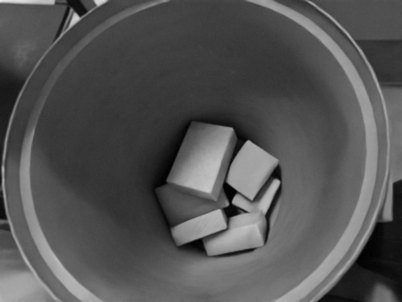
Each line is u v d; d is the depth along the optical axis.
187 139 0.716
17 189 0.324
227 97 0.653
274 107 0.582
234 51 0.488
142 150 0.669
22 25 0.613
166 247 0.618
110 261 0.386
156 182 0.787
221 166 0.671
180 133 0.784
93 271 0.329
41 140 0.368
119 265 0.393
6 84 0.567
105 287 0.311
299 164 0.597
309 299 0.240
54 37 0.588
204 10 0.410
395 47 0.697
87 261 0.341
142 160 0.682
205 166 0.666
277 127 0.642
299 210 0.548
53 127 0.390
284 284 0.290
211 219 0.670
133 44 0.442
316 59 0.367
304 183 0.560
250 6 0.380
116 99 0.506
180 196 0.746
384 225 0.571
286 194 0.747
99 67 0.431
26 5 0.631
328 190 0.401
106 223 0.466
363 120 0.302
